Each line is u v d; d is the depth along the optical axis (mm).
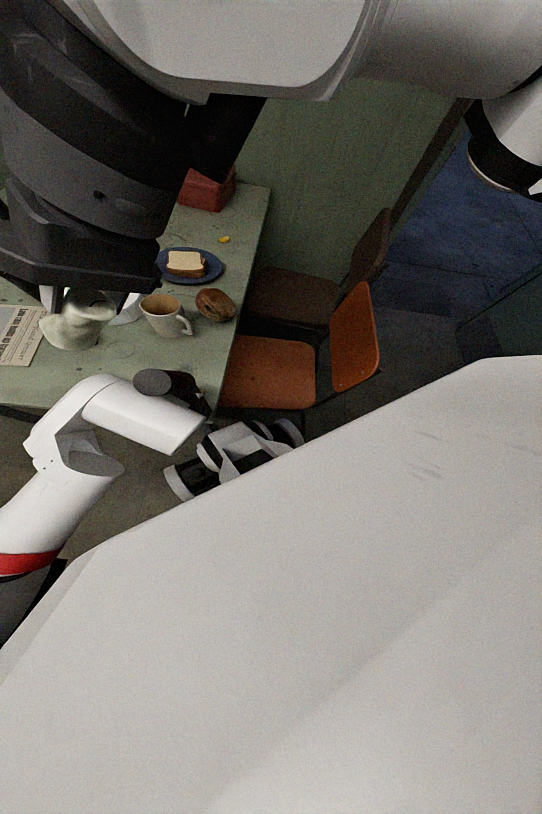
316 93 122
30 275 188
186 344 602
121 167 136
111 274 217
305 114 780
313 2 94
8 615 205
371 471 62
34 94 112
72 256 188
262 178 957
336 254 1256
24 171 139
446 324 1839
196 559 51
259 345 978
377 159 877
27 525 217
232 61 103
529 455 54
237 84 110
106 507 1039
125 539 61
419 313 1851
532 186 193
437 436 68
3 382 502
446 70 140
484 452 58
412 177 917
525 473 50
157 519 65
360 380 604
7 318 562
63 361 539
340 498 56
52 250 178
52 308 242
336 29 101
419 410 83
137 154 133
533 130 166
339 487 60
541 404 70
